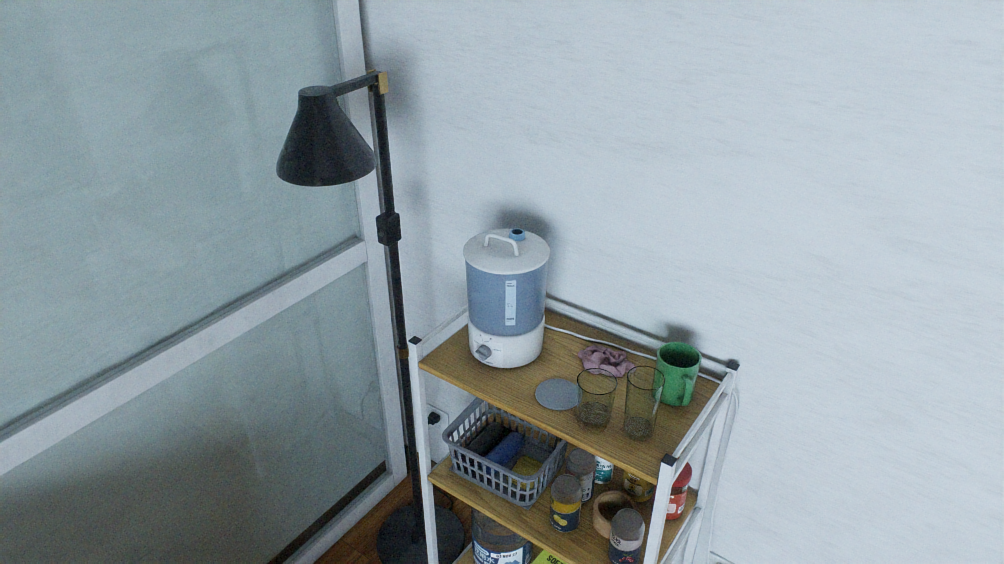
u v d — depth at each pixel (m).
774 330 1.305
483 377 1.408
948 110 0.988
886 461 1.289
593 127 1.341
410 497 2.204
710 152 1.225
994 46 0.926
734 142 1.191
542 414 1.318
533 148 1.448
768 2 1.064
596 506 1.501
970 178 1.009
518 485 1.510
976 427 1.163
